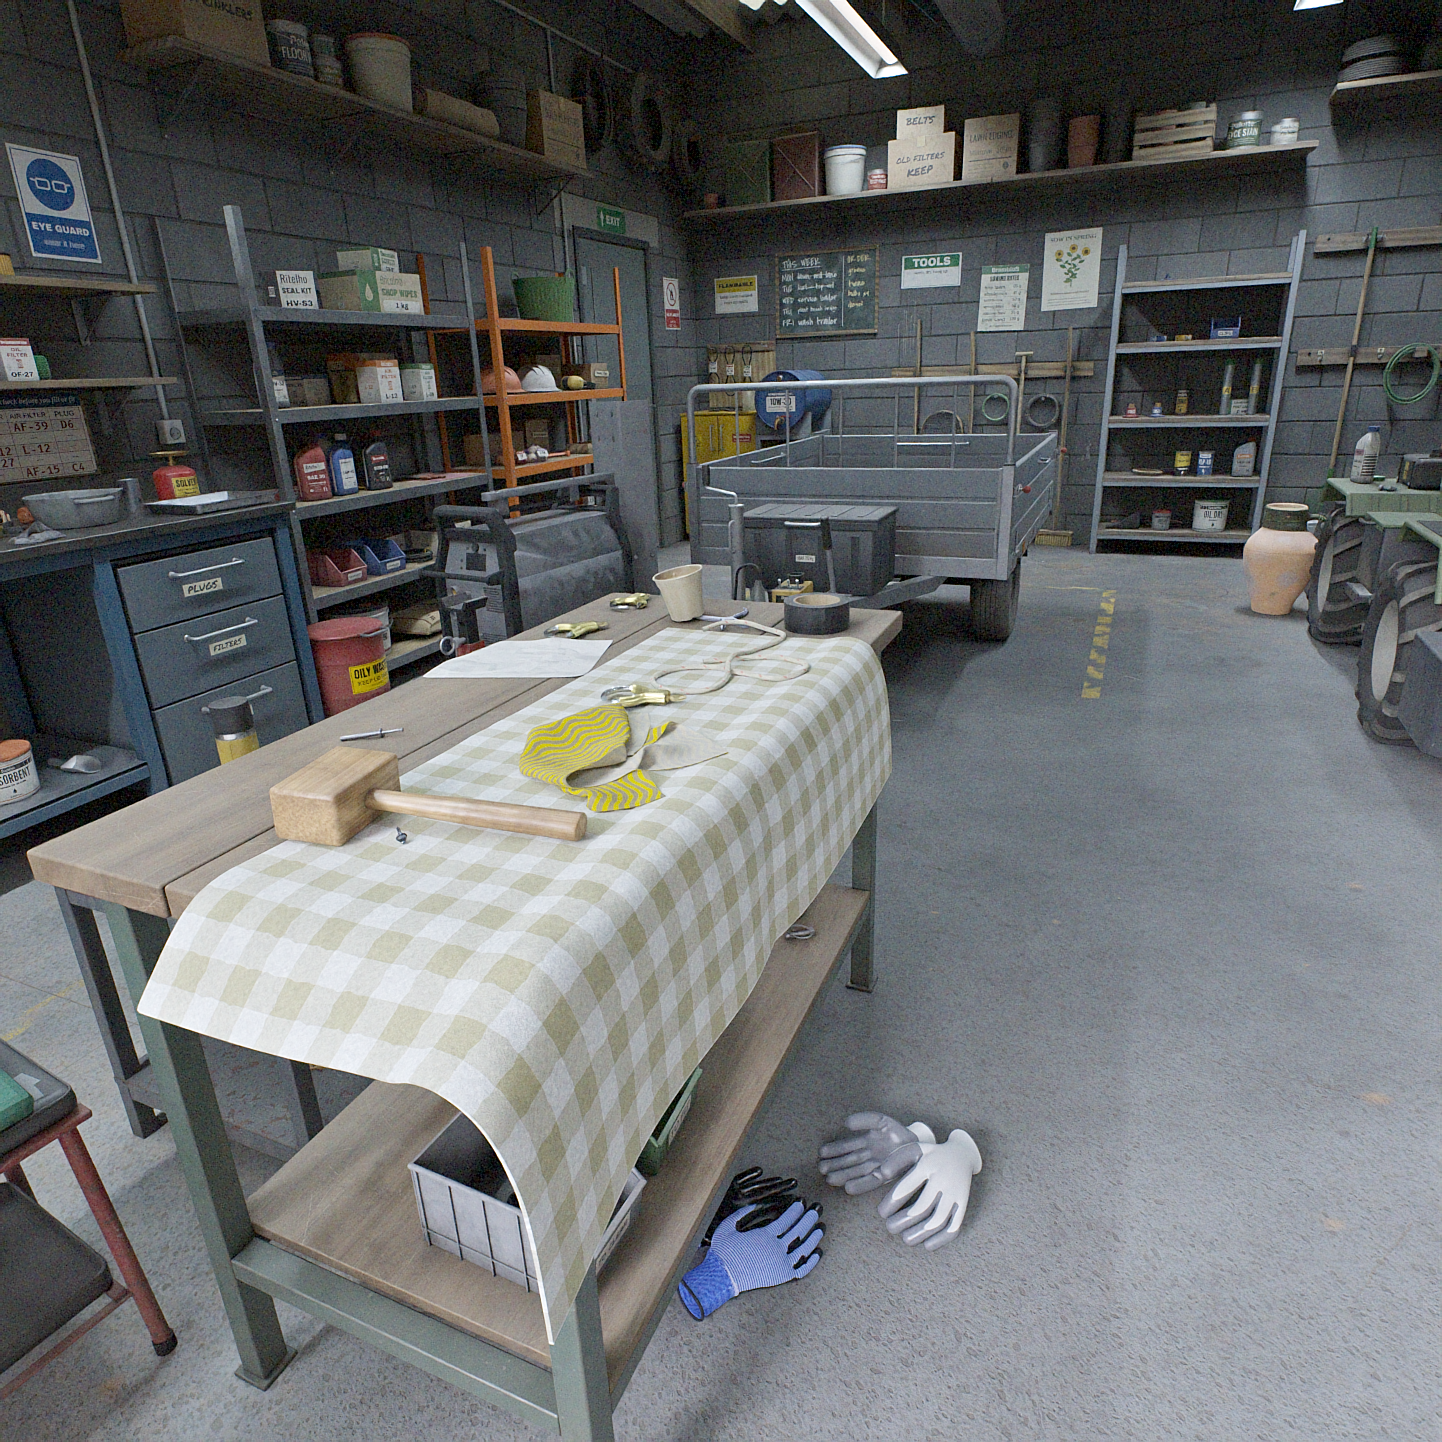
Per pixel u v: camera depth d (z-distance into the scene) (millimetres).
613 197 5841
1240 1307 1268
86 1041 1879
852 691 1377
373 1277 1095
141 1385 1223
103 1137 1634
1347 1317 1249
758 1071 1391
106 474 3136
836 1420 1151
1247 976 1937
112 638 2586
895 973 1991
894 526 3359
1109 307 5939
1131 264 5815
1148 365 5956
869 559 3163
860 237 6398
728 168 6360
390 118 3810
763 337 6892
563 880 833
